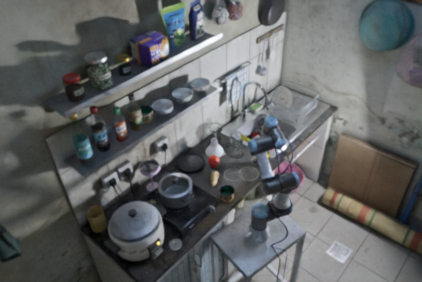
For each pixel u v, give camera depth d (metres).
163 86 2.108
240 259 1.964
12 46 1.409
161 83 2.086
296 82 3.061
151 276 1.825
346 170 3.055
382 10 2.220
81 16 1.572
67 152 1.787
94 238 2.003
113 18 1.694
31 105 1.562
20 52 1.440
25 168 1.660
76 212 1.988
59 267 2.071
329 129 3.057
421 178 2.640
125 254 1.822
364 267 2.728
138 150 2.164
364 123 2.826
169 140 2.346
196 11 1.927
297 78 3.035
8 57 1.414
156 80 2.049
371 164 2.867
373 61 2.543
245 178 2.328
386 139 2.769
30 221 1.796
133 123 1.914
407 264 2.741
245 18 2.455
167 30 1.859
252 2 2.443
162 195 2.036
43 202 1.810
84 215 2.043
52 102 1.570
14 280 1.867
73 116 1.605
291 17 2.797
